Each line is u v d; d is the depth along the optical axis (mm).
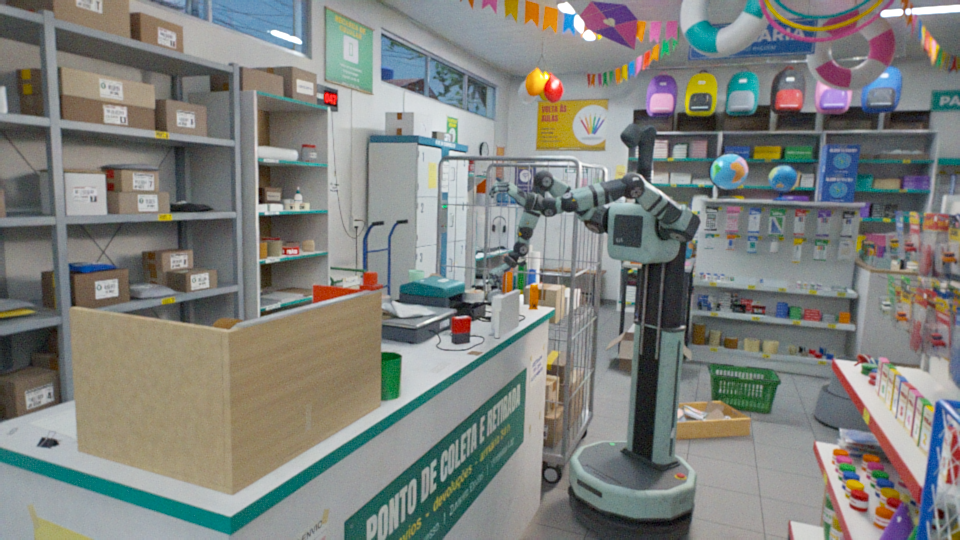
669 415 2500
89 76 2350
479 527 1951
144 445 999
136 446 1007
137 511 979
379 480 1318
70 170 2327
